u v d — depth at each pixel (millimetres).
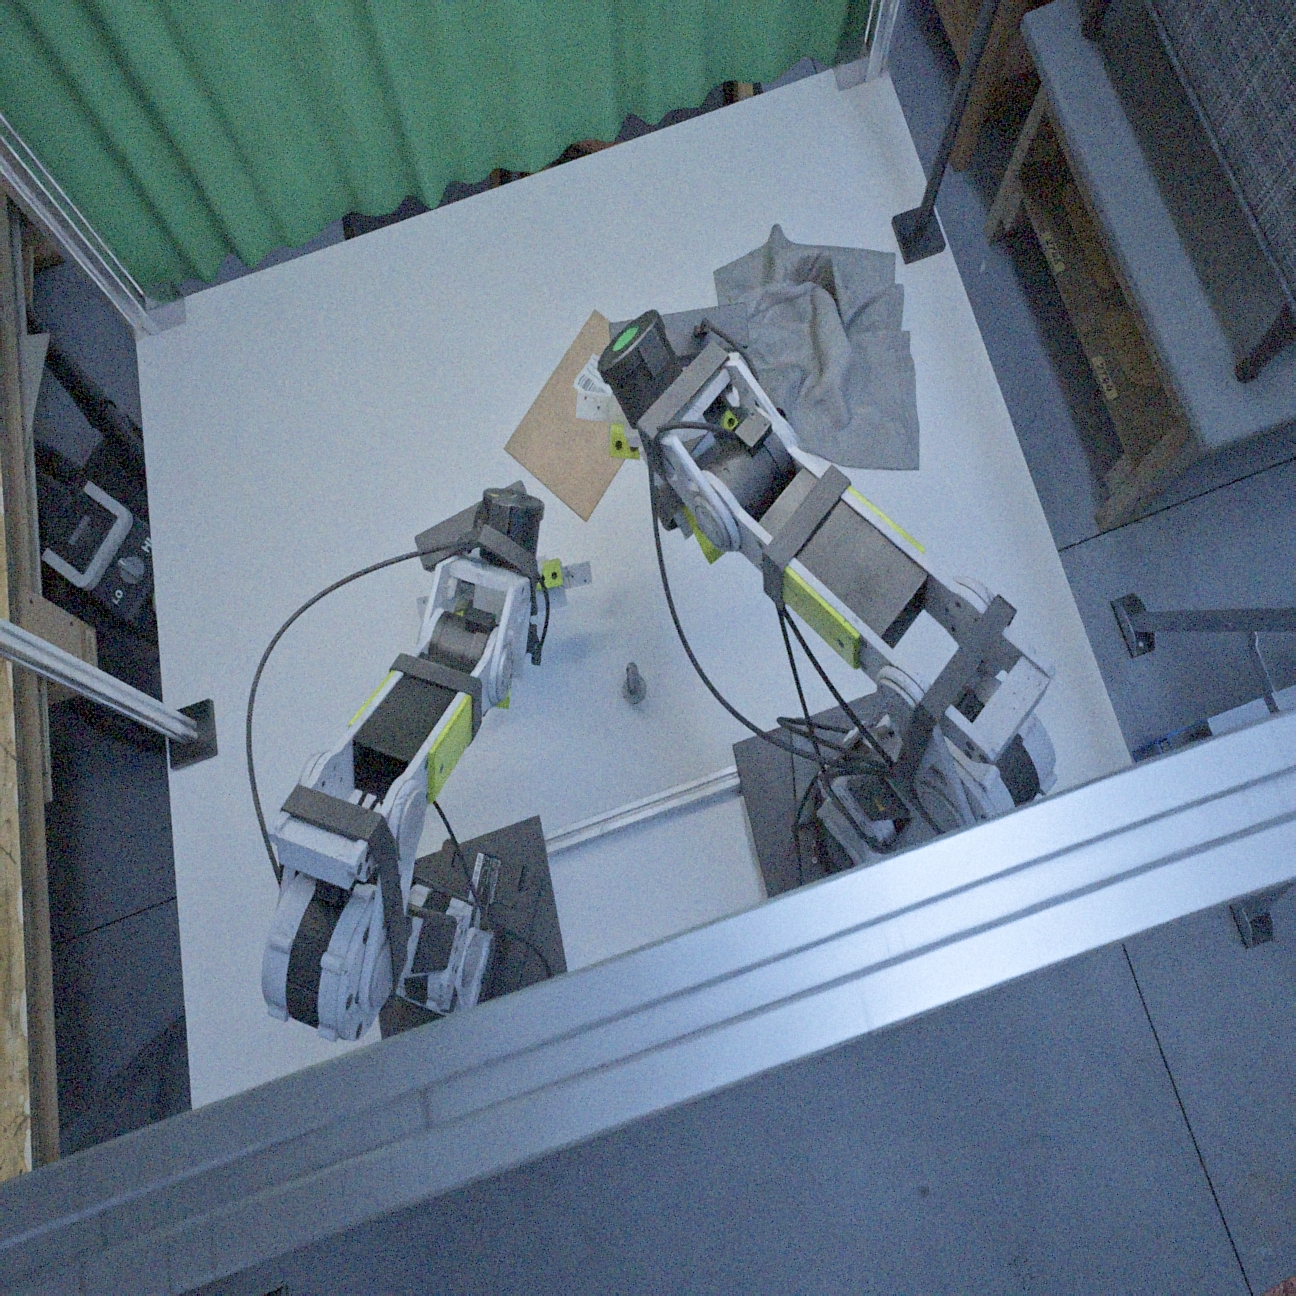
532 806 997
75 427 2128
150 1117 1433
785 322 1113
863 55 1169
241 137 1053
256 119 1041
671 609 631
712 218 1168
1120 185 1558
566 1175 1655
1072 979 1673
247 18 959
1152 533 1871
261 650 1066
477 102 1118
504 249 1180
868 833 753
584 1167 1656
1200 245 1518
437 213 1202
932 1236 1587
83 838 1880
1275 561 1838
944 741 520
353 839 525
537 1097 251
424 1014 916
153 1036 1771
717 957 257
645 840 979
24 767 1167
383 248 1194
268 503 1114
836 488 575
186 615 1085
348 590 1077
